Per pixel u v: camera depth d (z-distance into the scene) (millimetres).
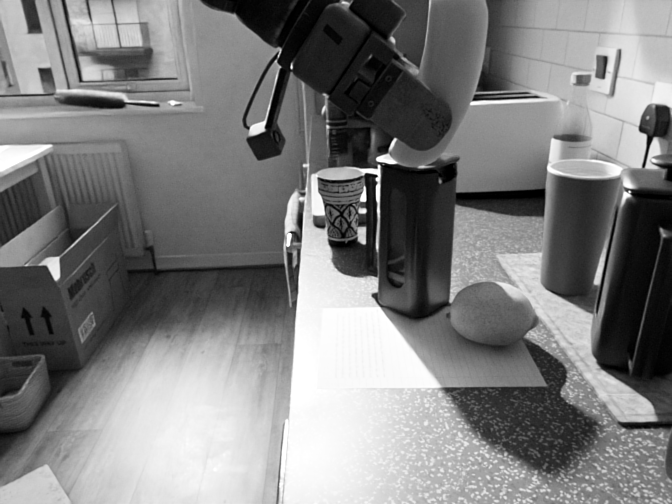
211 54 2548
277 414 1881
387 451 481
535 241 897
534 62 1439
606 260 576
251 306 2587
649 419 501
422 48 1994
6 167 2173
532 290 734
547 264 720
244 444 1755
